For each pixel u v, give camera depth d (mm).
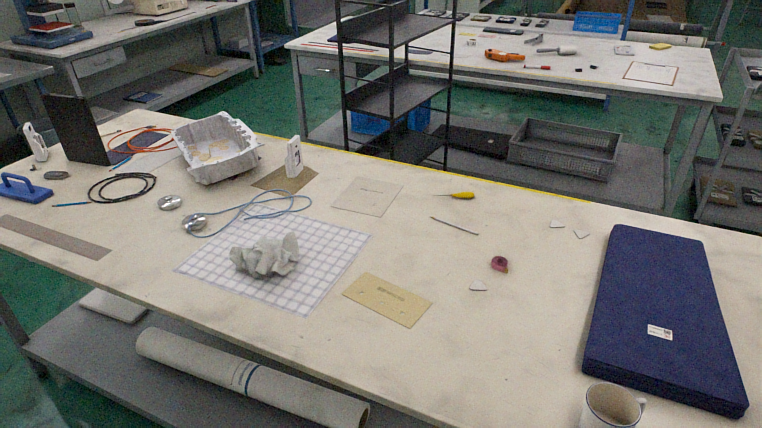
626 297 1100
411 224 1430
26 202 1567
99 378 1779
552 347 1044
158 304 1172
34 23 3470
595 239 1355
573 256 1296
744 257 1280
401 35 2232
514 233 1385
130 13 4249
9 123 3716
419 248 1335
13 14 3576
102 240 1390
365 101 2468
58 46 3390
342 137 3440
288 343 1066
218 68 4745
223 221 1459
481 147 3193
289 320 1122
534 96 4577
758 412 910
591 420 833
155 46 4731
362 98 2504
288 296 1187
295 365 1031
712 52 4225
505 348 1044
